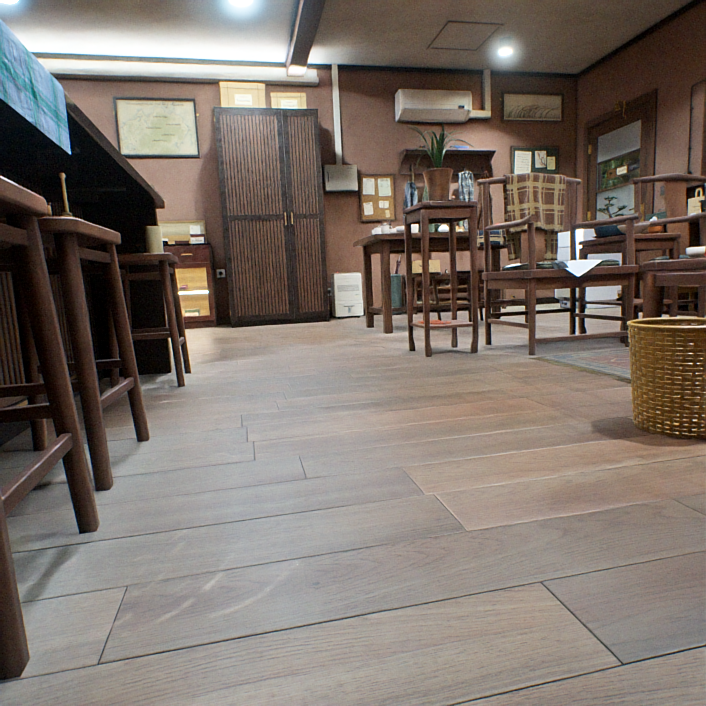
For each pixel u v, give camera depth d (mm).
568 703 479
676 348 1159
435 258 6017
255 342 3664
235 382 2169
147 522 896
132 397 1350
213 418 1587
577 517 838
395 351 2862
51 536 861
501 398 1663
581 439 1223
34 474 665
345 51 5182
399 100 5531
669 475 989
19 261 763
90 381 1031
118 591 694
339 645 570
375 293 5914
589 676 509
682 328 1141
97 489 1047
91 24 4425
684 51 4660
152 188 2120
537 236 2919
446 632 583
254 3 4220
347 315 5560
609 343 2774
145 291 2429
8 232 691
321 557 754
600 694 487
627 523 811
